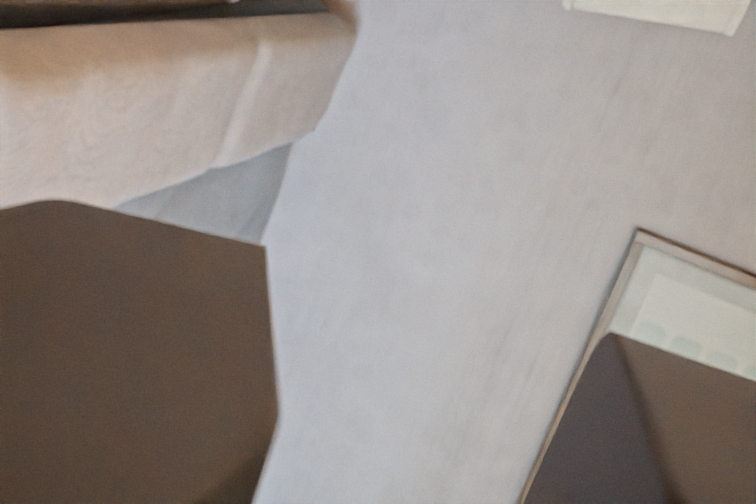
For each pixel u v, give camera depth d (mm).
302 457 2968
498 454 2844
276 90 2198
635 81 2562
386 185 2748
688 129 2561
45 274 52
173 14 1919
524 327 2753
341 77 2711
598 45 2562
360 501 2960
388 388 2869
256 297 58
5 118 1246
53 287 51
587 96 2594
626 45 2549
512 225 2701
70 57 1391
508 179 2678
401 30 2654
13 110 1254
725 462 54
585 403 71
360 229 2788
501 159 2671
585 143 2619
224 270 60
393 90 2691
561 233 2680
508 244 2714
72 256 56
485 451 2850
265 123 2200
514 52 2608
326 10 2589
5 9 1455
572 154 2631
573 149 2628
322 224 2808
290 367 2916
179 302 54
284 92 2246
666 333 2667
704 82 2530
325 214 2800
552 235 2686
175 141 1813
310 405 2928
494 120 2654
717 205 2585
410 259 2778
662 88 2553
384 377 2864
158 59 1613
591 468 64
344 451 2937
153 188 1825
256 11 2247
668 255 2625
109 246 59
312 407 2928
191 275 58
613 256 2665
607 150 2612
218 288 57
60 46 1392
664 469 51
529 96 2623
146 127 1659
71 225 60
